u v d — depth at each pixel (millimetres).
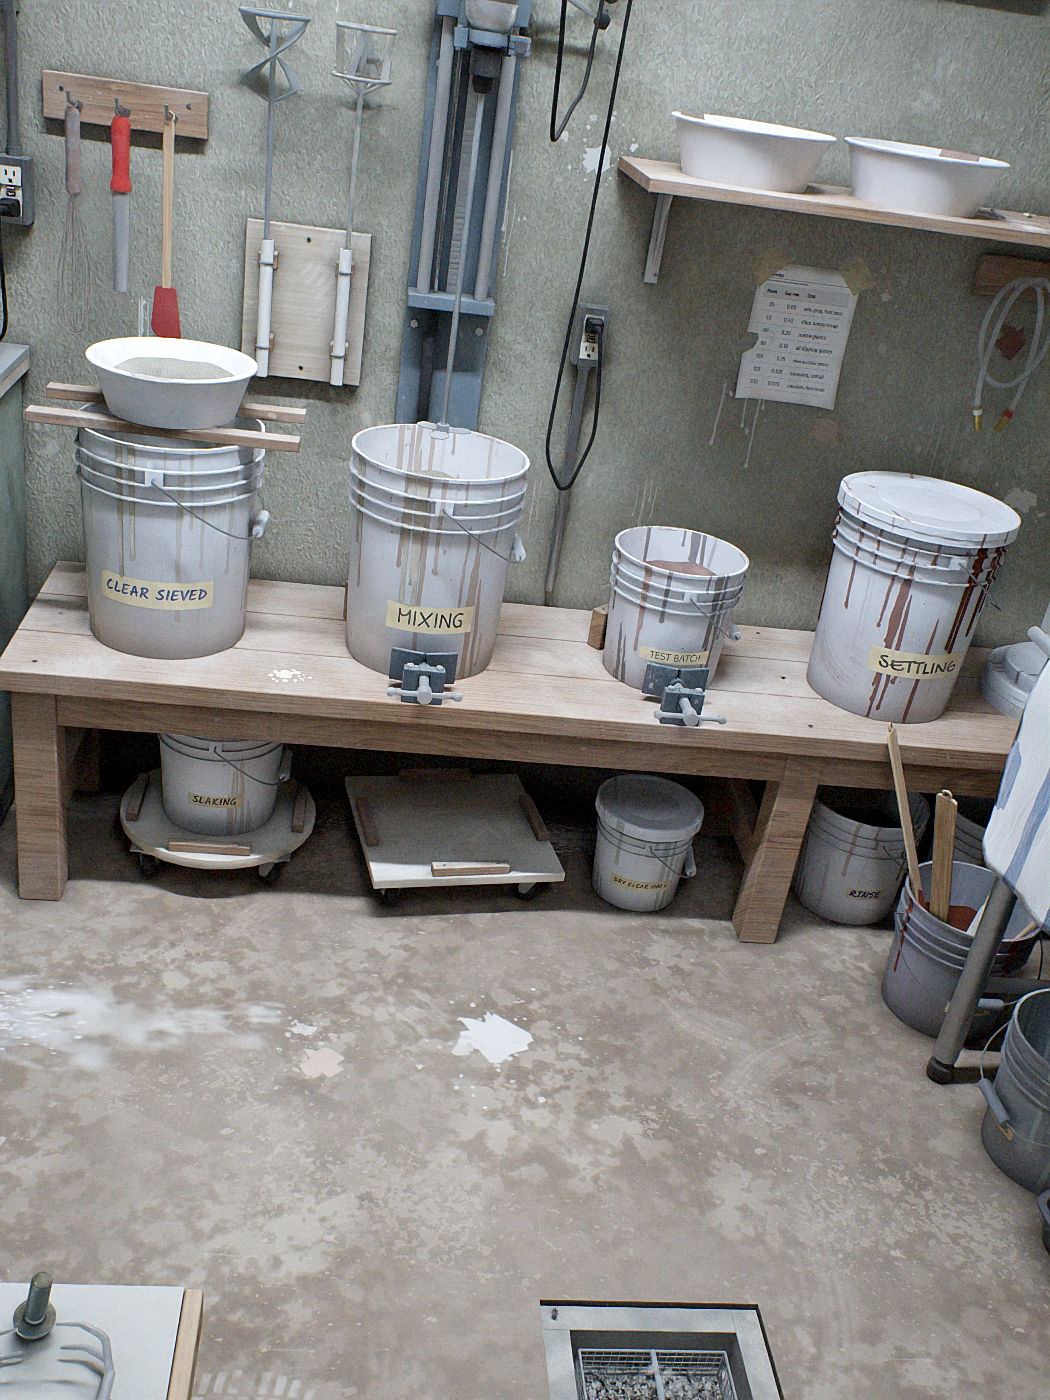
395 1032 2189
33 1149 1875
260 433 2132
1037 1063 1997
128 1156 1888
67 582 2455
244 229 2295
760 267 2398
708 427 2529
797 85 2264
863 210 2058
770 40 2228
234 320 2364
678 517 2609
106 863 2485
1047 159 2355
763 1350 1762
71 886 2410
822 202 2048
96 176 2236
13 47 2118
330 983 2274
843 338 2472
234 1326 1675
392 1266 1786
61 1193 1816
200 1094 2010
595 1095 2124
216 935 2344
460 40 1949
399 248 2331
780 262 2397
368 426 2473
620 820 2490
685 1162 2024
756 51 2234
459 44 1951
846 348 2481
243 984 2241
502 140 2207
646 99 2254
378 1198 1883
